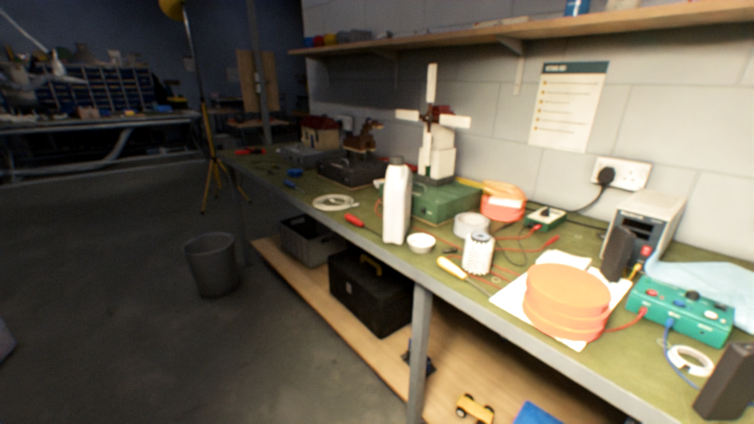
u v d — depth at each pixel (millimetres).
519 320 657
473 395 1266
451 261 868
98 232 2981
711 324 586
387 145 1918
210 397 1458
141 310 1995
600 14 811
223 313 1978
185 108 5768
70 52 5670
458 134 1512
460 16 1354
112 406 1414
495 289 754
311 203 1258
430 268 835
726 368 433
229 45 7412
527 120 1251
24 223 3144
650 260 777
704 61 856
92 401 1434
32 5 5376
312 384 1526
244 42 7592
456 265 849
